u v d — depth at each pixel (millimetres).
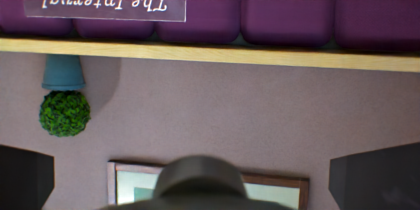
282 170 1128
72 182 1251
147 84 1154
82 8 390
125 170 1183
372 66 875
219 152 1151
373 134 1068
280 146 1117
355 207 121
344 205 127
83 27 1029
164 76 1141
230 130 1134
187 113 1148
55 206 1277
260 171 1139
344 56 881
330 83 1065
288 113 1098
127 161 1195
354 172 122
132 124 1183
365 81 1049
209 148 1154
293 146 1111
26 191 115
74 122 1067
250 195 1141
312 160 1108
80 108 1077
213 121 1139
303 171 1118
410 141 1054
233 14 961
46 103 1064
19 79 1223
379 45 924
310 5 907
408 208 98
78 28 1046
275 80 1089
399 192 101
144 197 1200
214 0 941
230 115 1127
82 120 1071
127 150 1200
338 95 1066
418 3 864
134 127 1184
